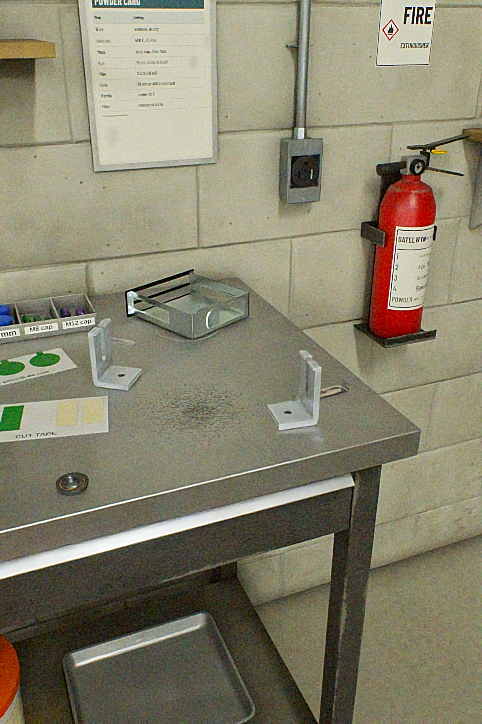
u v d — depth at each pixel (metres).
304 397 0.855
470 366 1.686
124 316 1.148
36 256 1.166
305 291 1.407
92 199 1.162
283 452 0.787
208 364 0.988
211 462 0.769
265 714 1.260
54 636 1.418
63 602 0.770
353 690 1.066
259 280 1.355
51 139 1.098
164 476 0.745
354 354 1.528
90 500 0.708
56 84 1.067
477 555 1.921
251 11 1.133
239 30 1.138
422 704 1.502
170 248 1.254
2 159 1.082
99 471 0.753
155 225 1.224
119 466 0.762
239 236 1.296
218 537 0.819
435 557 1.914
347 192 1.347
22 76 1.044
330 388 0.924
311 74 1.217
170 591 1.618
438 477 1.818
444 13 1.265
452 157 1.407
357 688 1.538
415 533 1.884
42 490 0.723
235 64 1.159
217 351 1.027
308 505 0.854
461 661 1.603
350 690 1.062
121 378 0.929
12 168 1.093
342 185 1.336
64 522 0.688
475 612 1.736
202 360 1.000
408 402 1.657
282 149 1.241
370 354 1.545
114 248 1.214
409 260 1.329
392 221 1.309
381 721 1.465
